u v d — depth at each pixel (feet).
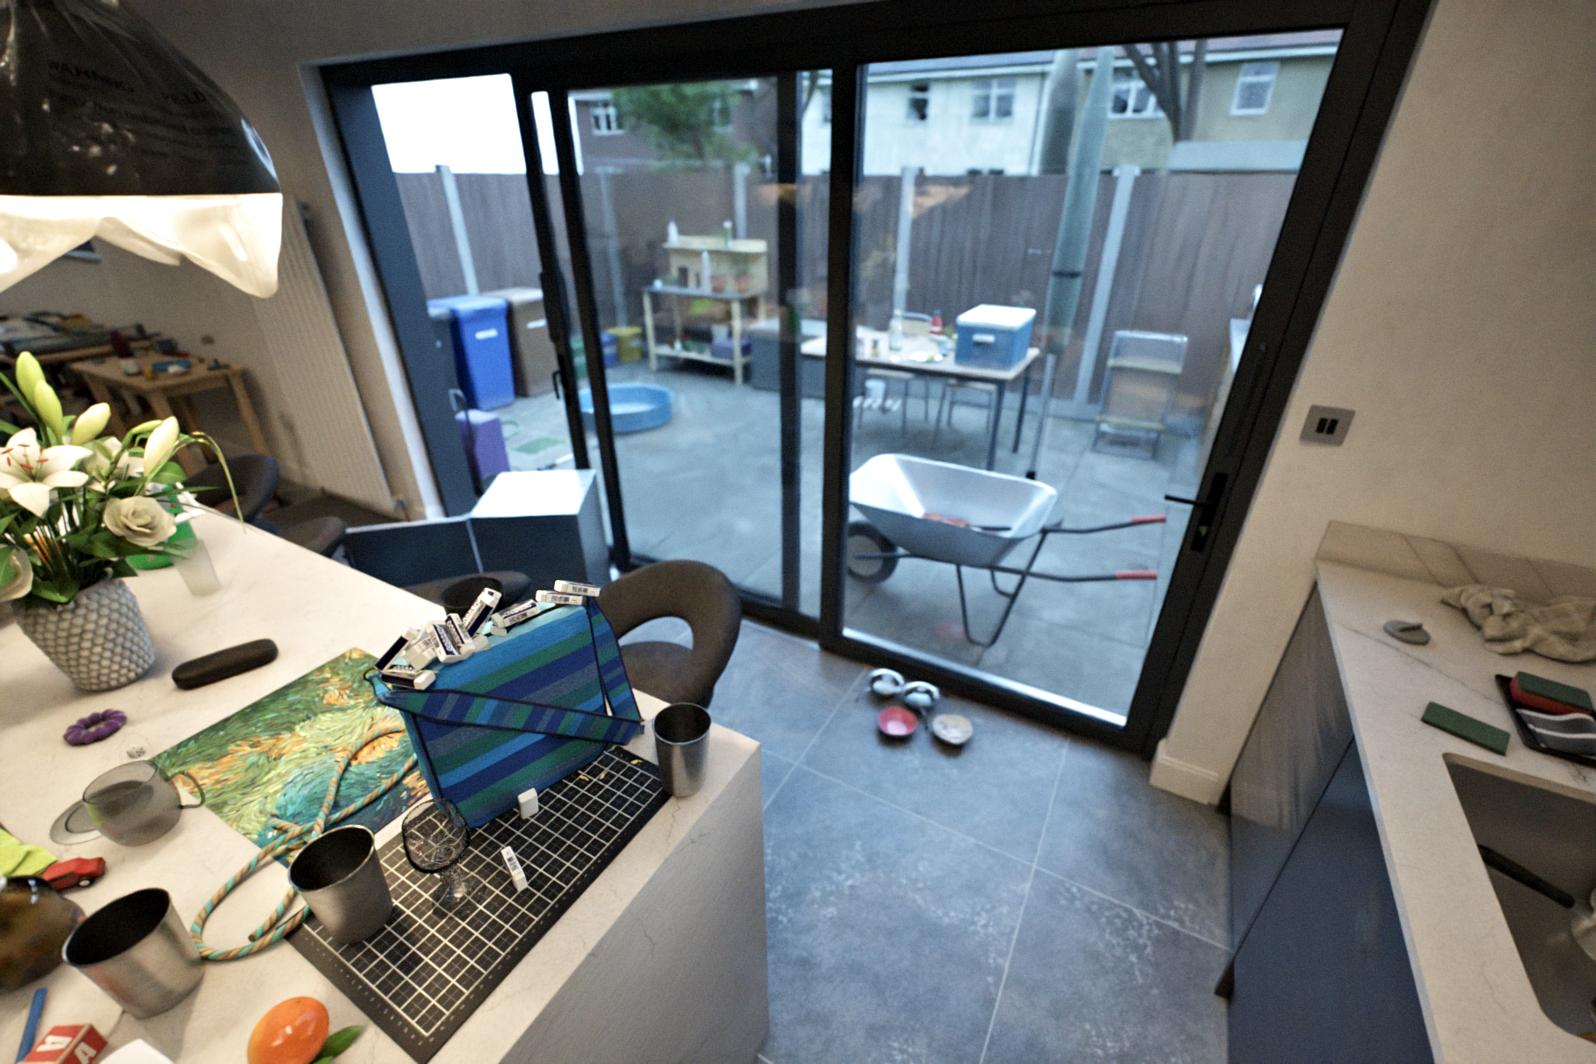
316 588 5.074
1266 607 6.014
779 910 6.008
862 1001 5.347
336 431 12.122
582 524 8.933
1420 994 2.626
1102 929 5.873
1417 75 4.255
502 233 19.696
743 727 8.012
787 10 6.121
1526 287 4.411
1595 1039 2.935
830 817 6.888
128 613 4.000
